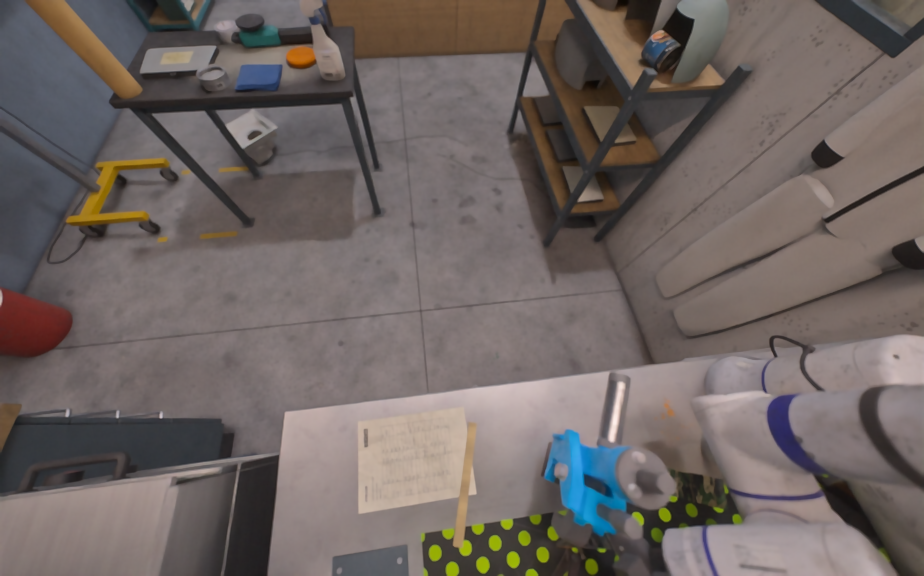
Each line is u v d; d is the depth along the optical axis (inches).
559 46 64.14
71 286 67.80
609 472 14.21
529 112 80.35
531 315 67.63
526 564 20.71
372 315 66.66
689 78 41.70
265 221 77.00
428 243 75.36
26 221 68.58
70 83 80.47
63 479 25.42
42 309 59.48
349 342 63.87
